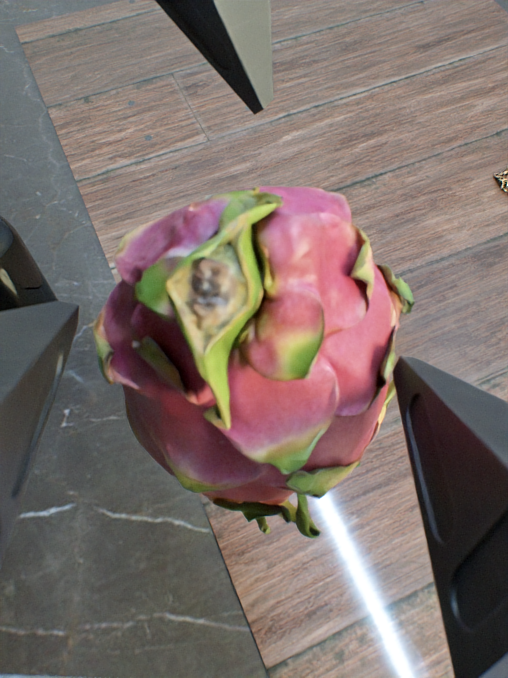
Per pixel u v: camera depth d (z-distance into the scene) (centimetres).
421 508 10.2
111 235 41.9
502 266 40.9
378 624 29.9
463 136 47.1
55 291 39.8
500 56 52.0
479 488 8.5
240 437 10.7
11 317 9.6
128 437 34.8
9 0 55.6
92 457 34.1
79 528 32.2
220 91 49.5
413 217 43.0
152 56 51.7
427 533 9.8
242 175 44.9
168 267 9.1
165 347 10.0
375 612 30.1
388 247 41.6
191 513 32.6
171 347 10.0
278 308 9.0
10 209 43.2
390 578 30.9
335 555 31.5
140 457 34.2
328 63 51.4
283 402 10.4
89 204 43.3
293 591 30.6
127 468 33.8
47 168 45.3
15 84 49.9
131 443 34.6
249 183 44.5
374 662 29.1
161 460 14.3
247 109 48.5
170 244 9.5
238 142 46.6
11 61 51.4
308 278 9.0
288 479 11.7
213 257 8.1
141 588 30.7
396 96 49.4
